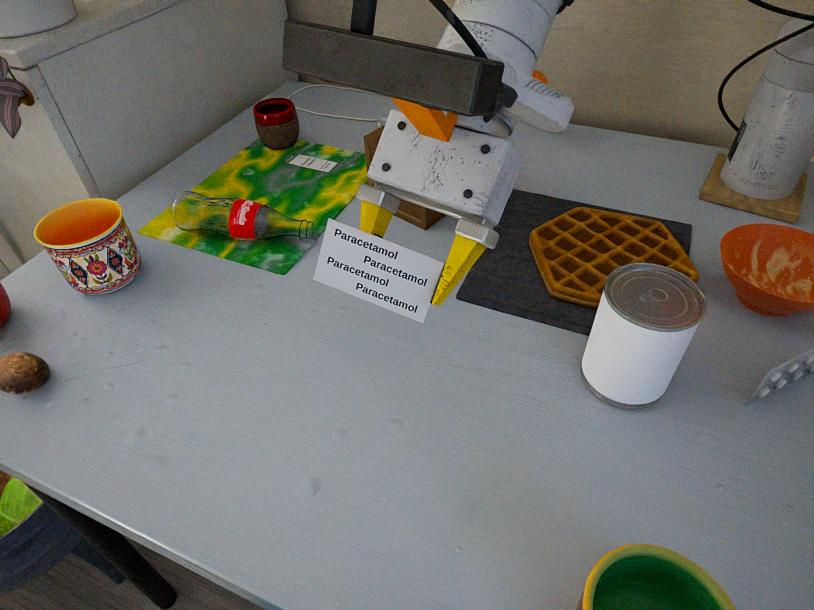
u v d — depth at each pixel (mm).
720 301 597
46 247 580
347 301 616
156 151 893
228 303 619
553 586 393
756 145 677
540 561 405
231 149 884
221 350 568
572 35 934
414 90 271
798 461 457
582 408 502
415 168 385
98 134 788
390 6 1030
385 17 1048
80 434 498
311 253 681
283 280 645
